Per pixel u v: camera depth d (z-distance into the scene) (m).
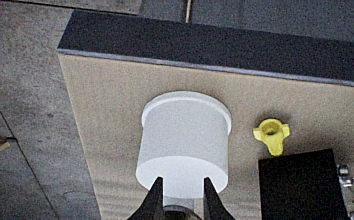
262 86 0.224
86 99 0.247
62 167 2.214
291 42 0.234
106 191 0.367
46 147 2.032
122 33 0.225
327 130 0.255
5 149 2.086
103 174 0.336
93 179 0.347
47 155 2.106
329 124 0.249
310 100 0.231
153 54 0.216
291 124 0.253
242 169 0.309
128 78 0.227
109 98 0.245
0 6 1.265
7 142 1.957
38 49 1.420
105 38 0.221
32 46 1.409
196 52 0.220
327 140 0.265
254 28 0.301
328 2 0.334
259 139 0.253
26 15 1.288
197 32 0.232
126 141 0.287
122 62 0.216
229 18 0.306
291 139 0.267
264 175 0.282
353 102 0.229
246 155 0.290
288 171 0.276
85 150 0.303
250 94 0.230
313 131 0.257
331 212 0.244
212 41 0.228
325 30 0.307
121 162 0.315
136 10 1.235
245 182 0.328
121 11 1.243
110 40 0.220
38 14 1.281
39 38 1.372
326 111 0.238
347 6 0.332
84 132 0.281
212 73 0.218
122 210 0.404
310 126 0.253
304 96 0.228
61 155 2.094
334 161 0.265
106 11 1.256
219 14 0.308
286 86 0.222
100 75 0.227
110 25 0.229
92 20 0.230
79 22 0.228
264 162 0.291
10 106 1.741
